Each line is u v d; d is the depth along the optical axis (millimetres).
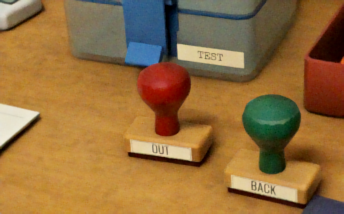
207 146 575
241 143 593
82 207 544
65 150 599
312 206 516
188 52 662
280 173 531
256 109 513
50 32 754
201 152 566
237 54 647
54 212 542
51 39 742
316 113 617
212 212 532
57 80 682
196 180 561
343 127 602
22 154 598
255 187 534
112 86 669
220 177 562
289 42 712
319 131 600
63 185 565
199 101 642
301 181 523
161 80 550
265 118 508
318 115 617
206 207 537
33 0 777
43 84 678
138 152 580
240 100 640
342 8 665
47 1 809
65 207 545
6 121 623
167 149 571
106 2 670
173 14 651
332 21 647
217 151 587
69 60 709
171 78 551
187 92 558
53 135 616
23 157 595
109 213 537
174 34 659
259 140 515
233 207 535
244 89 653
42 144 607
